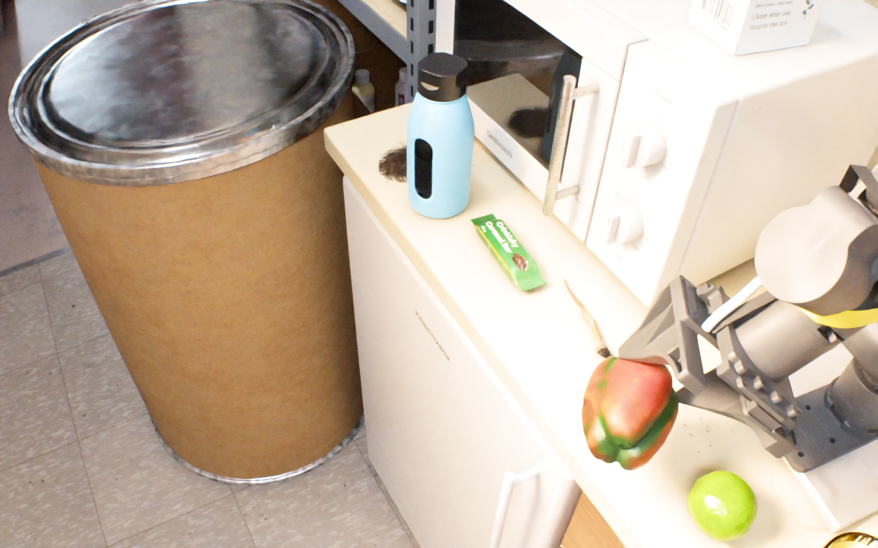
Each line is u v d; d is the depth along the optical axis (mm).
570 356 721
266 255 1135
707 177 628
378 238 970
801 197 762
